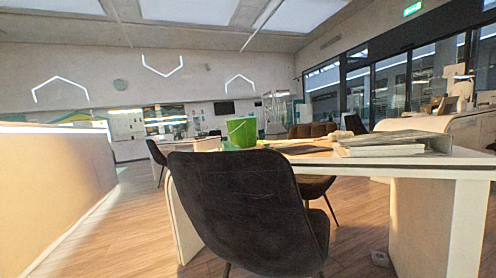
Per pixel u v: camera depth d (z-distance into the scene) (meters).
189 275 1.077
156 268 1.165
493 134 2.013
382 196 1.760
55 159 1.641
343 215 1.514
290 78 8.332
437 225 0.542
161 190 2.759
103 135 2.834
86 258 1.349
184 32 5.445
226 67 7.171
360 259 1.047
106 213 2.136
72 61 5.426
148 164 5.376
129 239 1.533
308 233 0.399
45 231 1.388
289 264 0.439
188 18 4.703
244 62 7.422
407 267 0.782
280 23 5.477
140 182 3.387
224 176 0.400
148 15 4.400
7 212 1.122
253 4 4.534
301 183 1.161
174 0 4.002
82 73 5.545
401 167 0.505
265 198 0.371
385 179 2.044
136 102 6.168
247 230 0.427
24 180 1.282
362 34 5.391
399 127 1.884
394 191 0.935
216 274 1.061
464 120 1.720
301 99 8.211
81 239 1.624
